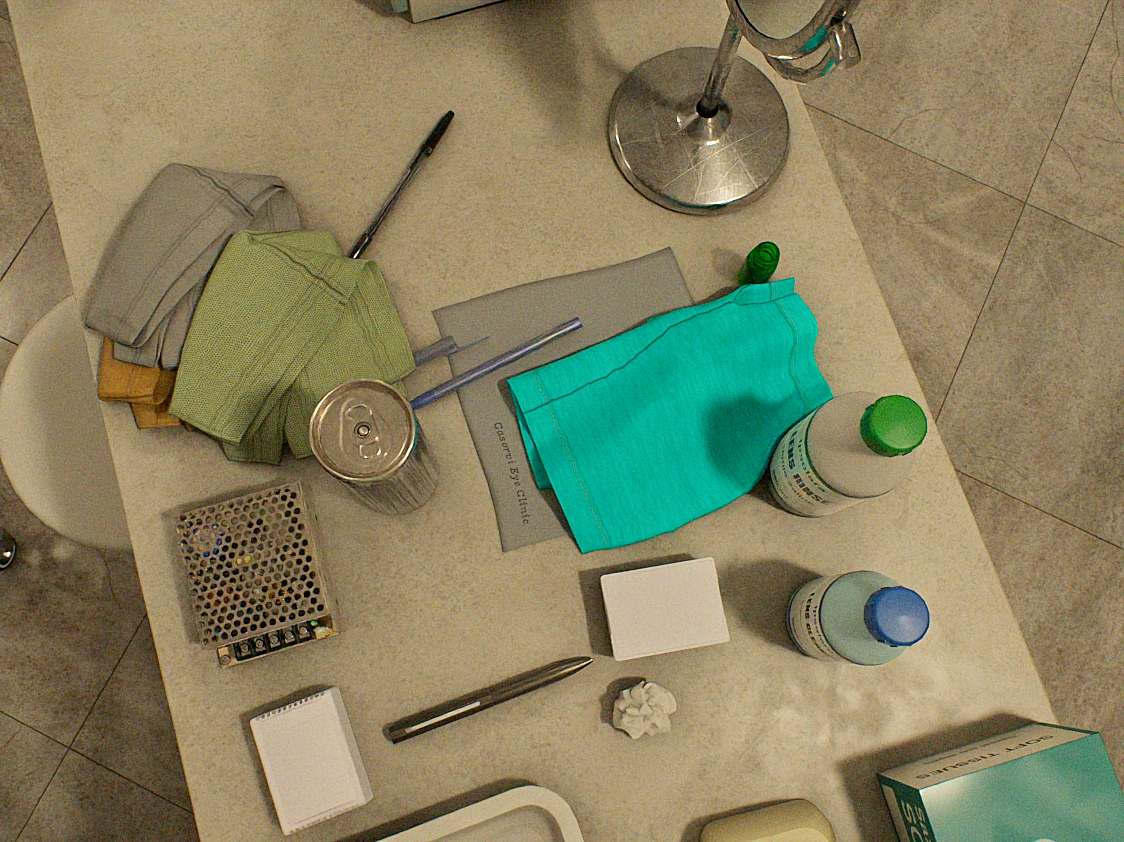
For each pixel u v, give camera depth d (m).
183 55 0.724
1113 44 1.617
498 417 0.670
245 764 0.618
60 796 1.317
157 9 0.731
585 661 0.628
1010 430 1.468
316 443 0.516
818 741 0.631
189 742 0.619
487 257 0.696
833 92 1.582
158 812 1.316
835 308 0.696
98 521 0.955
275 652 0.632
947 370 1.485
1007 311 1.509
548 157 0.715
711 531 0.658
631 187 0.711
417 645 0.637
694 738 0.629
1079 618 1.409
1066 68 1.604
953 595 0.654
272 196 0.683
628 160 0.702
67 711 1.341
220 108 0.715
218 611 0.602
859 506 0.665
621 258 0.699
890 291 1.510
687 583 0.623
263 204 0.682
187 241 0.656
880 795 0.625
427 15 0.726
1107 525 1.440
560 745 0.626
